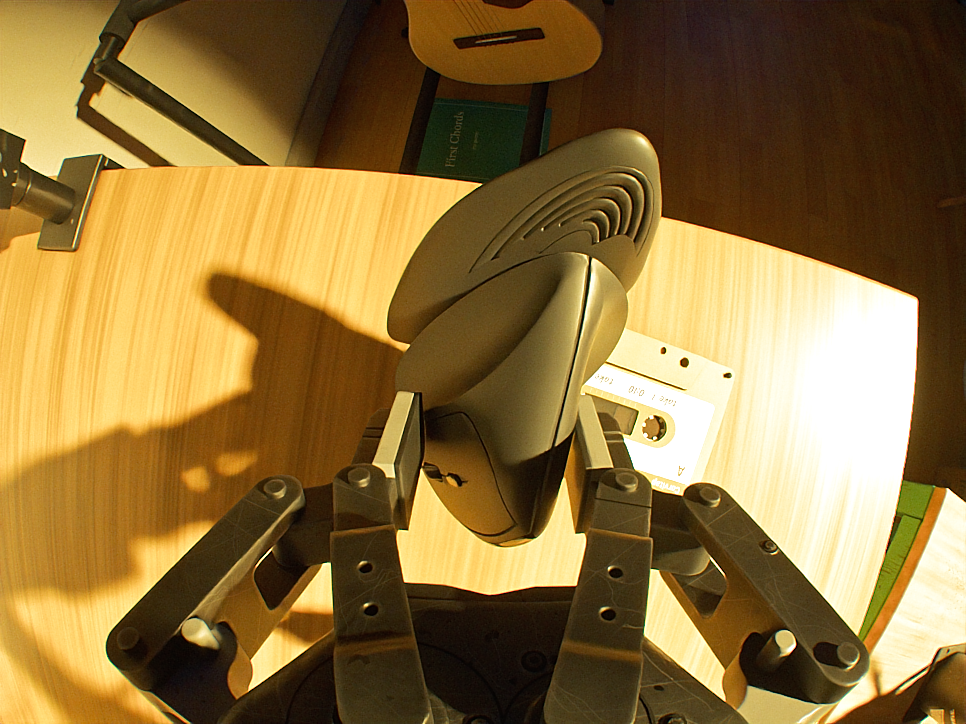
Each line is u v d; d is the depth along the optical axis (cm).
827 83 95.0
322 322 21.3
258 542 8.6
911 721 21.8
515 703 5.9
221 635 7.2
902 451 19.6
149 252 22.0
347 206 21.5
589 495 11.1
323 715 5.5
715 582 9.7
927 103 93.3
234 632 7.8
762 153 94.8
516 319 12.4
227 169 22.0
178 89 51.3
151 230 22.0
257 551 8.5
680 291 20.7
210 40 53.5
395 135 98.4
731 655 7.8
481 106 97.5
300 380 21.2
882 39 95.0
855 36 95.4
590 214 10.4
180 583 7.3
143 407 21.5
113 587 21.1
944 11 94.5
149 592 7.0
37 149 31.4
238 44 60.5
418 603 7.6
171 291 21.8
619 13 98.2
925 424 89.2
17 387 22.1
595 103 97.0
